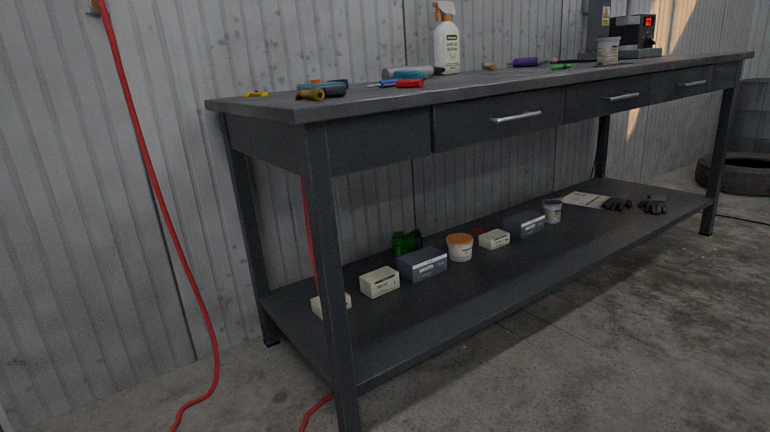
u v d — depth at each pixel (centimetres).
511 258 167.2
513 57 206.8
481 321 129.4
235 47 136.8
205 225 144.6
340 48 156.7
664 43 281.9
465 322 129.5
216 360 134.1
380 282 146.9
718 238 215.0
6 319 119.7
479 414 121.4
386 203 184.8
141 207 132.5
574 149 252.4
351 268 169.6
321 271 94.2
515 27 203.0
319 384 138.0
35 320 123.6
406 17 168.9
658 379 128.3
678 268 189.9
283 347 157.9
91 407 135.1
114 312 135.1
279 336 164.7
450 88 97.4
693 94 171.6
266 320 155.2
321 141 85.8
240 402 132.9
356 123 89.7
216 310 153.7
